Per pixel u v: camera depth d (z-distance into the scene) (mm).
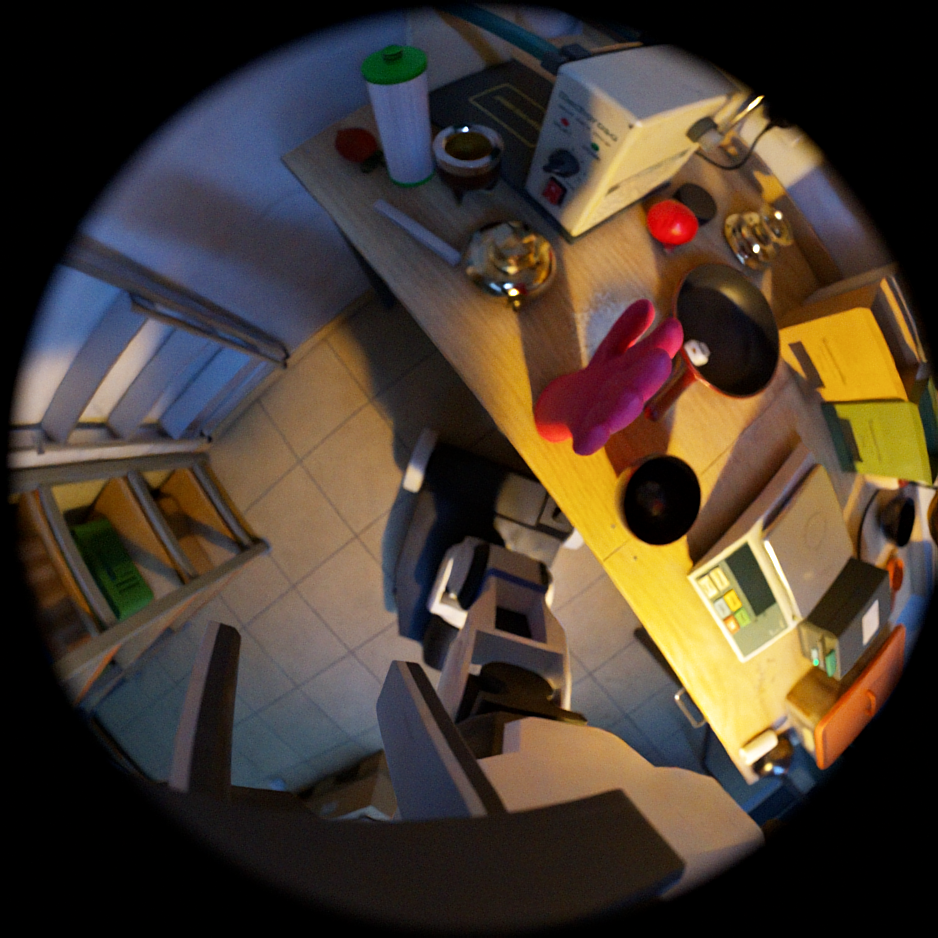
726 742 599
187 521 1290
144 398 728
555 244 517
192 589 906
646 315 297
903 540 520
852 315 345
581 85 241
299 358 1383
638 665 1529
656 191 490
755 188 517
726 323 530
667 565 558
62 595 522
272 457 1406
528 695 451
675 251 523
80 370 488
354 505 1432
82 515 884
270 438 1401
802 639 561
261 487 1413
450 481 1226
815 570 482
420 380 1409
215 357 935
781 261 530
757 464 554
